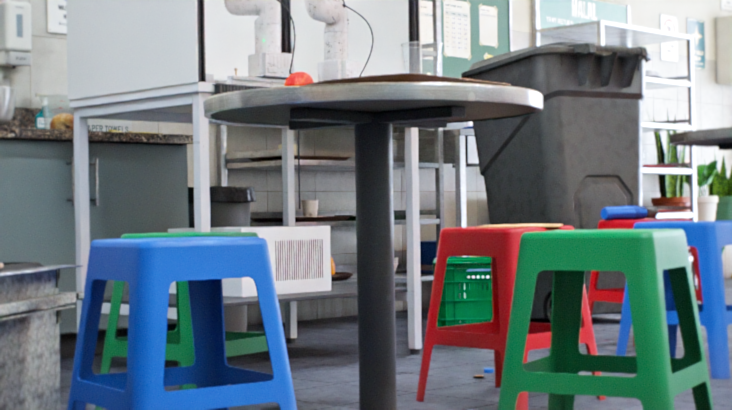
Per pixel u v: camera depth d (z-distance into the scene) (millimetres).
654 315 2277
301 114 2622
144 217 4618
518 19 7067
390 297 2778
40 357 2128
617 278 5414
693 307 2480
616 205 5430
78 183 4170
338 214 6003
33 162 4293
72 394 2387
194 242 2255
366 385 2771
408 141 4365
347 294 4169
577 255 2353
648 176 8012
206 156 3722
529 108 2757
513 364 2391
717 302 3635
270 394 2300
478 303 4682
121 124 4910
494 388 3492
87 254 4178
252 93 2524
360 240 2781
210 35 4614
